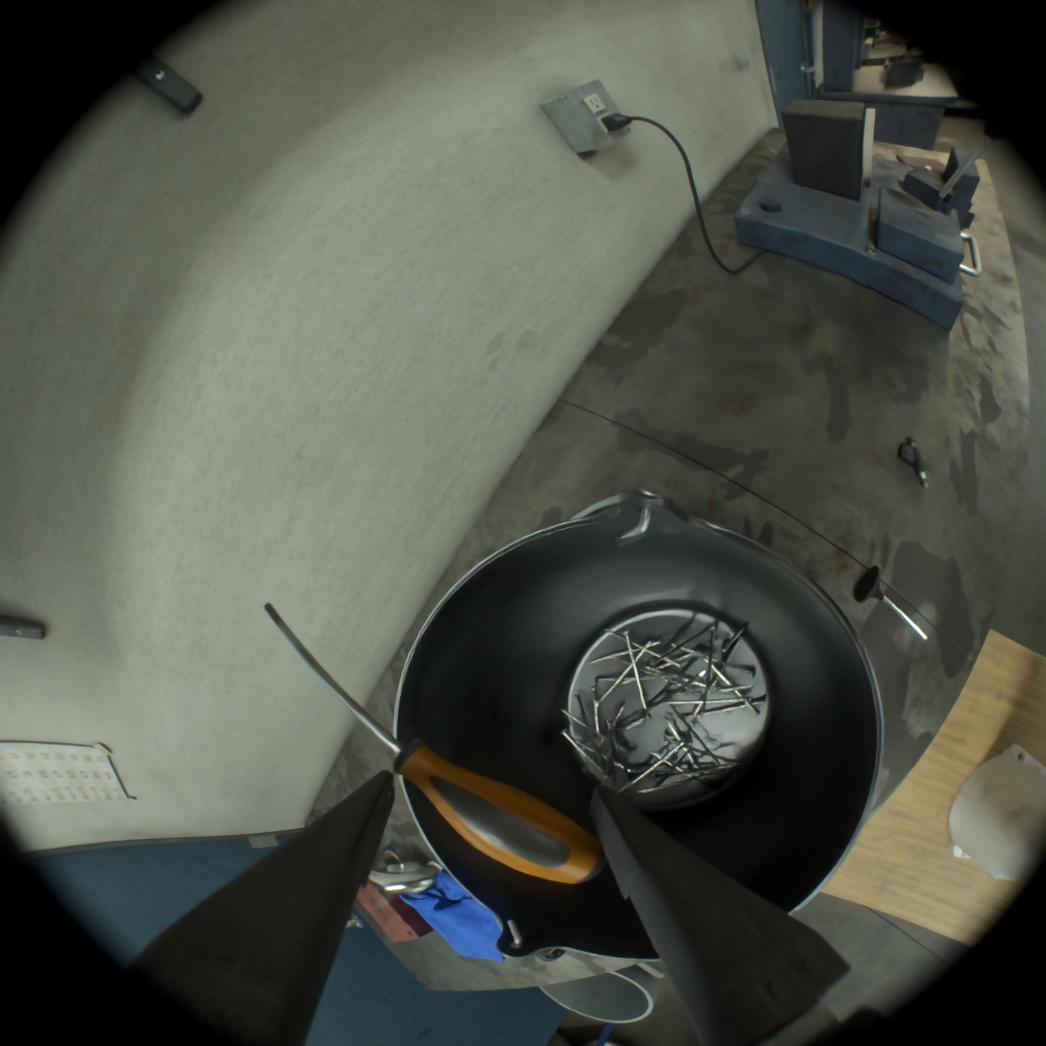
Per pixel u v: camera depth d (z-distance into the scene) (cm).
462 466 49.2
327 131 12.4
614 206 38.5
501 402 47.8
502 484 54.4
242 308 19.7
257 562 33.6
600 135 24.7
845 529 27.8
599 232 40.3
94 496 13.6
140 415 16.0
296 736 50.7
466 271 33.3
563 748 36.3
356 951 33.1
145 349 13.6
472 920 29.9
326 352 28.6
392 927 34.8
